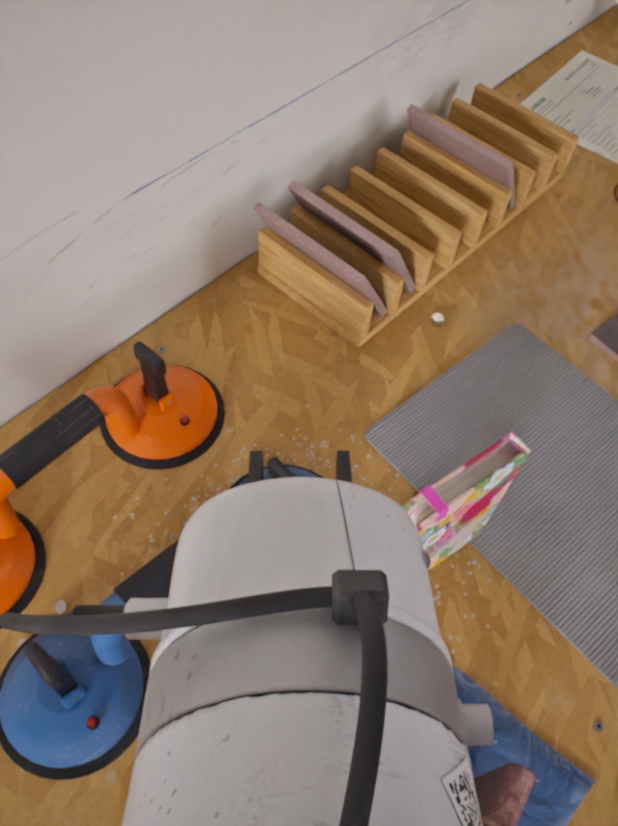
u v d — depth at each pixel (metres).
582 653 0.564
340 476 0.224
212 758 0.131
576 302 0.776
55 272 0.589
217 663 0.147
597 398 0.702
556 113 0.966
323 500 0.195
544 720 0.538
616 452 0.669
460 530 0.546
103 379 0.687
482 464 0.483
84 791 0.496
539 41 1.013
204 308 0.743
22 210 0.526
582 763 0.523
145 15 0.502
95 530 0.602
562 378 0.714
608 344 0.734
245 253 0.783
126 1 0.484
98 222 0.590
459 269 0.794
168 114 0.574
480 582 0.595
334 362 0.713
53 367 0.660
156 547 0.597
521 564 0.602
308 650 0.145
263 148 0.693
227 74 0.596
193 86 0.576
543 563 0.604
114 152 0.557
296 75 0.663
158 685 0.157
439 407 0.686
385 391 0.697
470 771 0.150
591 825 0.501
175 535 0.603
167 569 0.487
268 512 0.191
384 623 0.150
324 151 0.776
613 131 0.950
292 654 0.144
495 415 0.685
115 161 0.563
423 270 0.729
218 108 0.613
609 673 0.556
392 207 0.774
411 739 0.137
